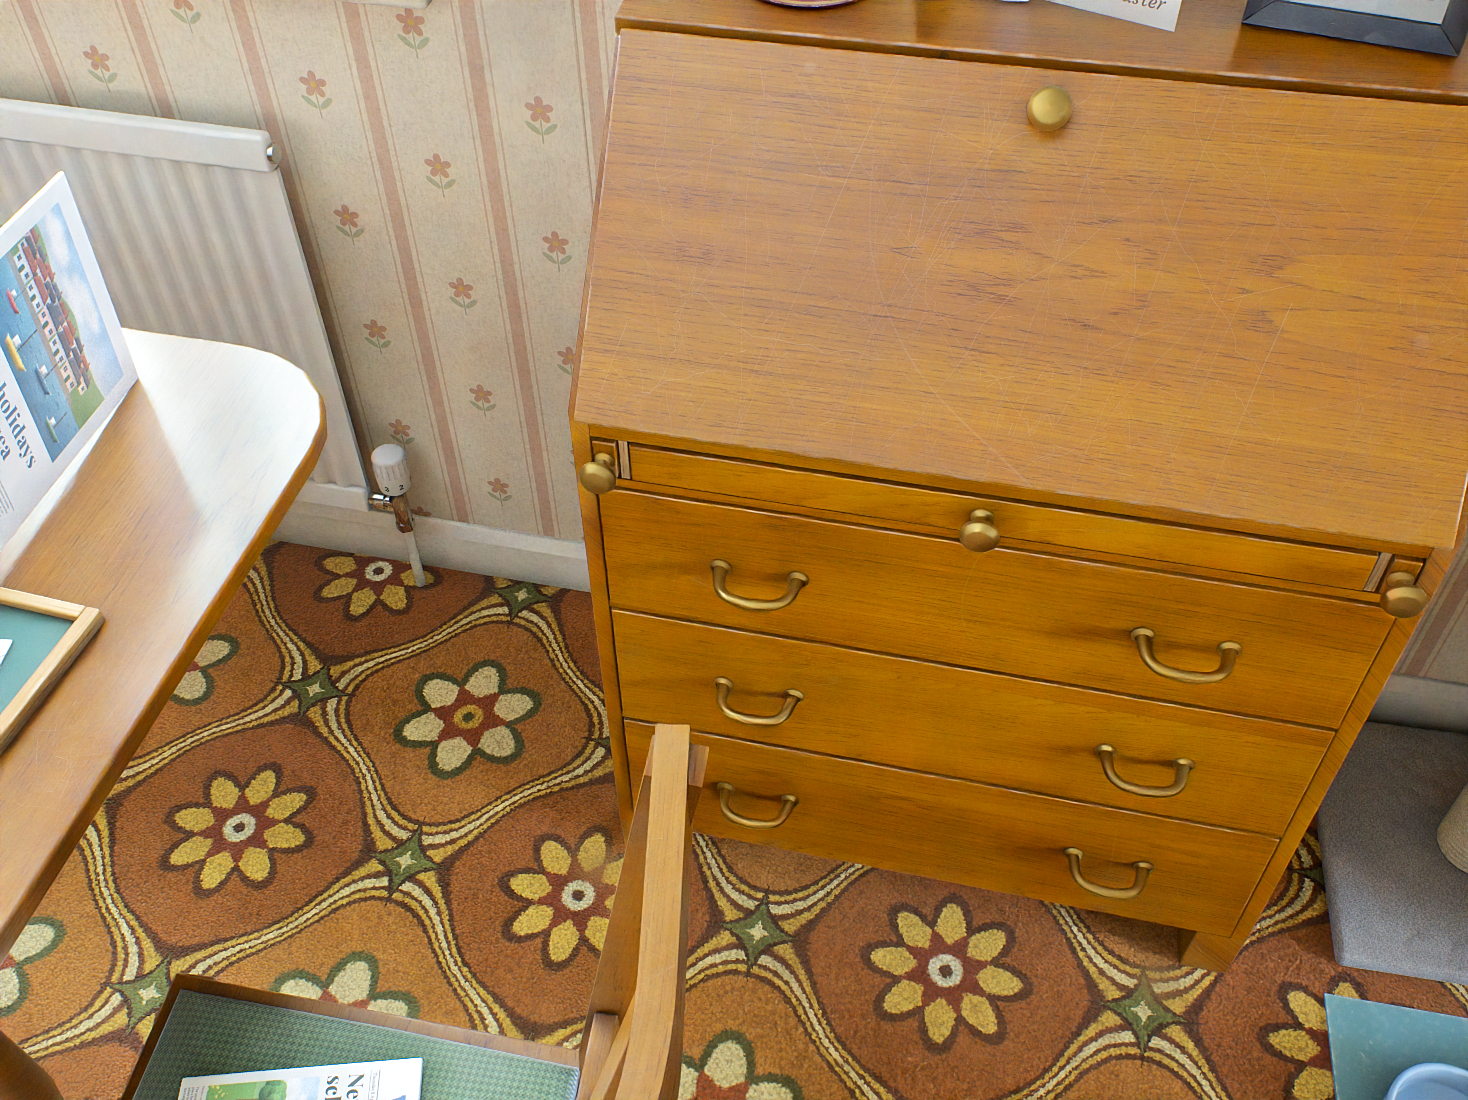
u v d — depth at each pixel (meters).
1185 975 1.664
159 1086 1.127
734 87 1.153
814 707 1.446
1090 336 1.122
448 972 1.677
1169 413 1.118
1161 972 1.667
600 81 1.483
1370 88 1.082
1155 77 1.113
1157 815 1.452
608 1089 0.876
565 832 1.807
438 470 1.990
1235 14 1.162
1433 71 1.093
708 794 1.613
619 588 1.377
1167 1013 1.632
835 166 1.145
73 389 1.197
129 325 1.837
